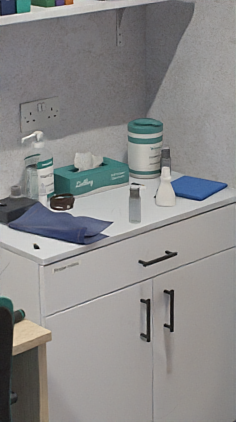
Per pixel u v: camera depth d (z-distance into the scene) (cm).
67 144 335.8
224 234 325.0
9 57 313.2
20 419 276.9
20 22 283.3
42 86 323.9
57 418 294.1
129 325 305.4
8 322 218.9
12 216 301.7
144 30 347.2
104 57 338.1
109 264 294.4
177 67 340.7
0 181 321.1
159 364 318.0
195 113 339.3
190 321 323.2
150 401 318.9
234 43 321.3
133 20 343.0
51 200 314.4
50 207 315.2
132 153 339.5
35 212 306.1
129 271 300.4
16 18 281.9
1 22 279.0
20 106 319.1
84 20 329.3
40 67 321.8
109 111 344.7
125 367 308.2
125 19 340.6
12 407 278.5
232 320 337.0
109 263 294.3
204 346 330.4
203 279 323.0
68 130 334.8
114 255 295.0
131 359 309.1
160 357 317.6
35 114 323.2
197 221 315.2
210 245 321.7
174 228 309.1
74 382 295.4
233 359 341.8
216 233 322.3
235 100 325.9
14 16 281.3
